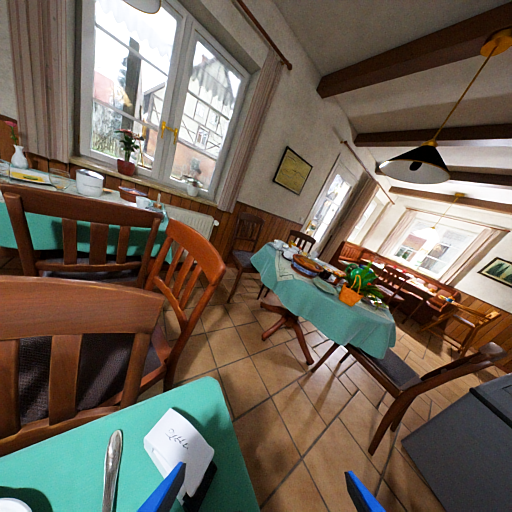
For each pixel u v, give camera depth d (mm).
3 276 200
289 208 2455
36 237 644
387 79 1350
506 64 1075
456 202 2984
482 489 771
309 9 1223
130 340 584
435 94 1440
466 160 2048
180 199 1615
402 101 1633
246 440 804
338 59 1492
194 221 1663
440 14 985
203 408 282
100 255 641
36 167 1073
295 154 2019
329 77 1659
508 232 2963
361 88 1680
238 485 223
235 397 951
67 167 1141
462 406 892
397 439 1090
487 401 826
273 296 2146
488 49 925
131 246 841
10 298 202
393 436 1098
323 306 936
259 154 1808
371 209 4177
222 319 1450
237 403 928
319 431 958
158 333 661
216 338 1254
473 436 834
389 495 824
